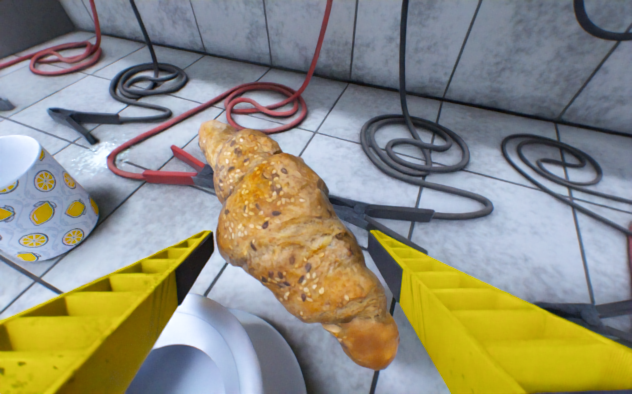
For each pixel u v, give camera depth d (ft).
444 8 1.085
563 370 0.209
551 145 1.112
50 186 0.742
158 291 0.276
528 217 0.890
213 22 1.550
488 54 1.133
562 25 0.983
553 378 0.210
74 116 1.253
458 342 0.220
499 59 1.130
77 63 1.693
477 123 1.216
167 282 0.296
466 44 1.139
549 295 0.730
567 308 0.659
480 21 1.068
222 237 0.423
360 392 0.605
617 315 0.670
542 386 0.211
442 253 0.815
